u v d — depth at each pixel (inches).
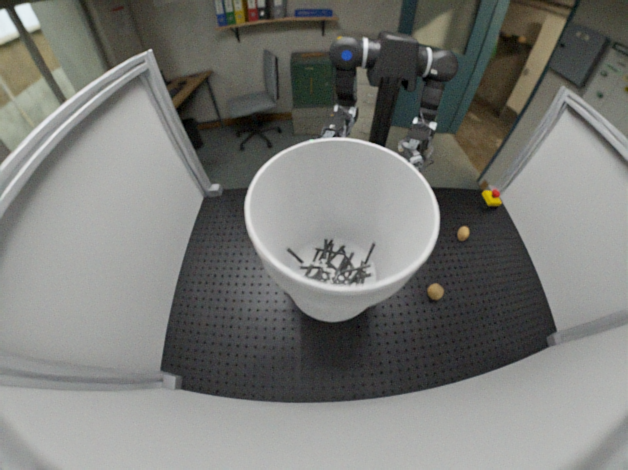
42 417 2.79
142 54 12.66
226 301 22.39
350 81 22.81
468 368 18.02
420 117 25.56
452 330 20.50
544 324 19.52
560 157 18.73
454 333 20.30
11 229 5.11
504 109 109.29
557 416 4.13
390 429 8.98
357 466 5.52
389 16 57.61
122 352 13.09
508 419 6.01
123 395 9.75
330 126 24.26
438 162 80.90
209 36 59.66
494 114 119.73
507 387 10.51
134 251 16.52
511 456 3.41
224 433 8.26
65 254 9.12
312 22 60.34
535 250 24.40
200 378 17.59
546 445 2.98
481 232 27.80
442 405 11.32
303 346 20.06
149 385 13.91
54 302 7.75
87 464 2.23
